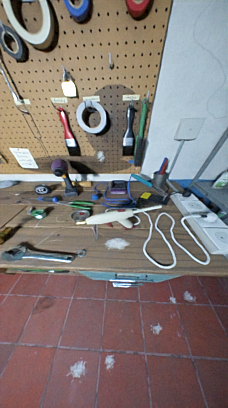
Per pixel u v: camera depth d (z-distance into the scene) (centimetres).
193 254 30.8
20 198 57.9
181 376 54.8
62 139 53.8
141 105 43.0
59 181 75.8
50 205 52.1
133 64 35.4
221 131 50.4
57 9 28.9
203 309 74.6
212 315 72.2
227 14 29.6
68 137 50.9
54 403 50.0
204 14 29.7
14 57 33.9
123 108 43.9
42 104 43.9
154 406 49.1
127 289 84.7
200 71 37.2
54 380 54.6
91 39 32.1
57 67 36.4
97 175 72.1
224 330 66.9
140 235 36.5
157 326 68.6
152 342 63.6
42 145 56.4
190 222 39.4
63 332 67.4
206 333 66.0
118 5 28.2
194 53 34.5
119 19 29.6
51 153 59.5
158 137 53.3
